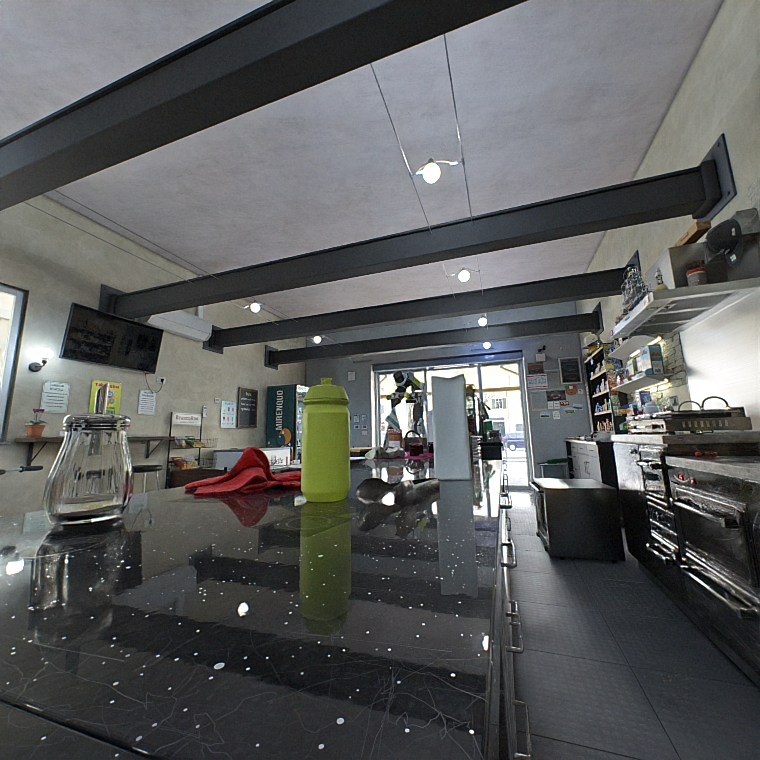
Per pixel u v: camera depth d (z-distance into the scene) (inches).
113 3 75.33
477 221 102.17
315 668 5.45
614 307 163.00
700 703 50.72
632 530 95.80
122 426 16.84
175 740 4.20
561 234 97.15
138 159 117.08
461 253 106.09
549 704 51.20
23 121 102.33
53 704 4.82
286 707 4.67
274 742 4.14
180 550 11.48
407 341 221.55
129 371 158.56
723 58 78.98
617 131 110.54
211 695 4.92
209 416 199.97
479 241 101.05
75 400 137.56
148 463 163.73
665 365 117.05
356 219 152.16
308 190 133.64
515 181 131.45
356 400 282.82
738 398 82.74
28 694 5.03
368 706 4.66
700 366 97.23
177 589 8.47
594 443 152.79
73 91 93.95
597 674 57.27
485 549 10.86
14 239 123.57
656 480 83.49
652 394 128.99
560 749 43.90
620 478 102.42
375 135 109.91
